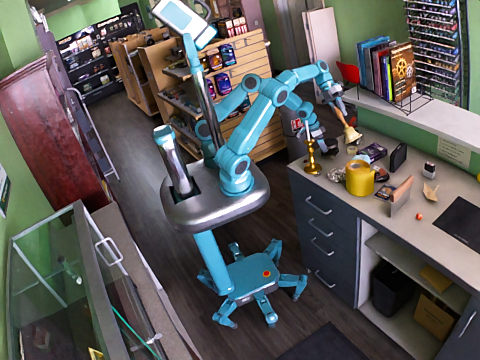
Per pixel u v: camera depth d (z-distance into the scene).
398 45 1.372
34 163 1.771
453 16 2.205
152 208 3.300
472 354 0.922
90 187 2.018
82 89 7.604
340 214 1.463
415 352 1.397
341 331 1.779
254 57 2.901
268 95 1.232
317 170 1.579
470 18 2.222
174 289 2.370
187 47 1.200
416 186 1.334
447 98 2.676
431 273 1.173
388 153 1.582
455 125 1.269
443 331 1.345
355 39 3.802
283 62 5.452
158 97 4.051
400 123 1.603
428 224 1.144
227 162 1.299
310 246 1.918
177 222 1.407
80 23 8.057
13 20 2.149
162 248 2.774
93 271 0.740
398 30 3.139
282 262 2.348
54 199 1.923
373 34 3.500
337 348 1.689
